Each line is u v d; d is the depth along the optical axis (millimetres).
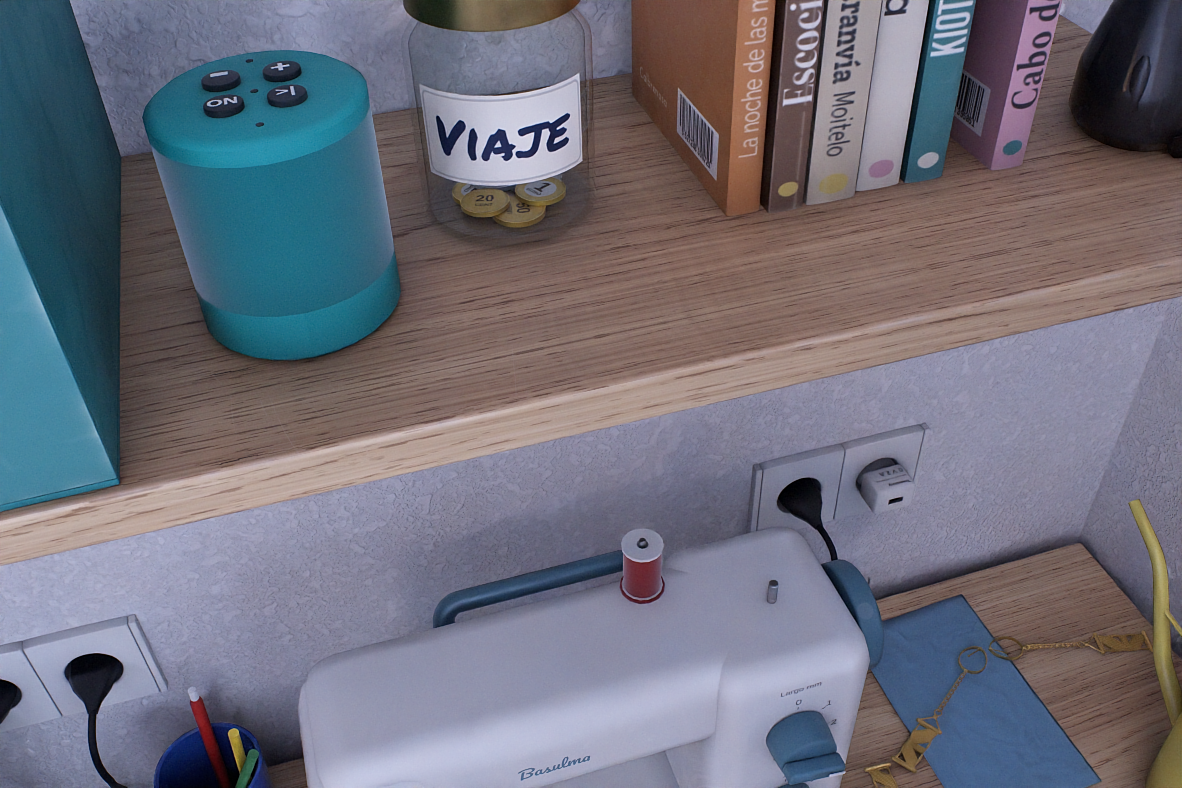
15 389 341
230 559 760
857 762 871
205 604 780
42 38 418
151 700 826
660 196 511
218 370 423
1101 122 528
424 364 422
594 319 440
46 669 761
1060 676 926
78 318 371
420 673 626
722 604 657
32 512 368
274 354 419
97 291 415
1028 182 512
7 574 710
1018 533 1037
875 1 446
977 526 1009
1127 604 981
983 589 999
